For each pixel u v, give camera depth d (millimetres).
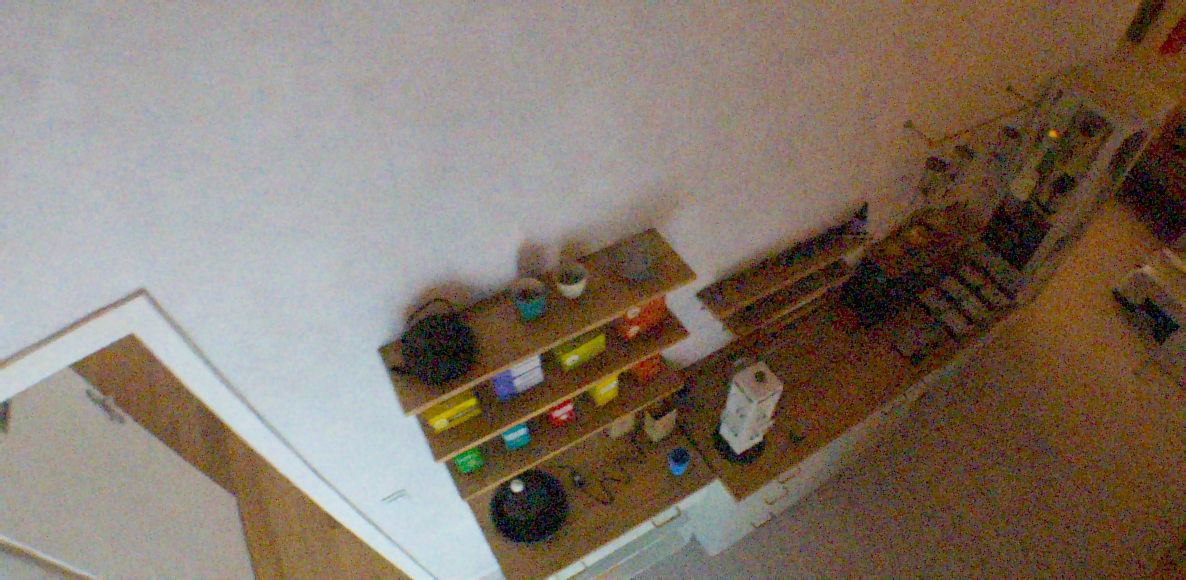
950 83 1828
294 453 1360
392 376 1260
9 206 633
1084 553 2723
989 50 1807
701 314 2032
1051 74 2217
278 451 1323
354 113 892
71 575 1360
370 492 1695
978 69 1860
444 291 1303
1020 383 3363
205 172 804
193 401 3155
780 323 2391
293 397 1254
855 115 1673
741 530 2565
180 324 954
